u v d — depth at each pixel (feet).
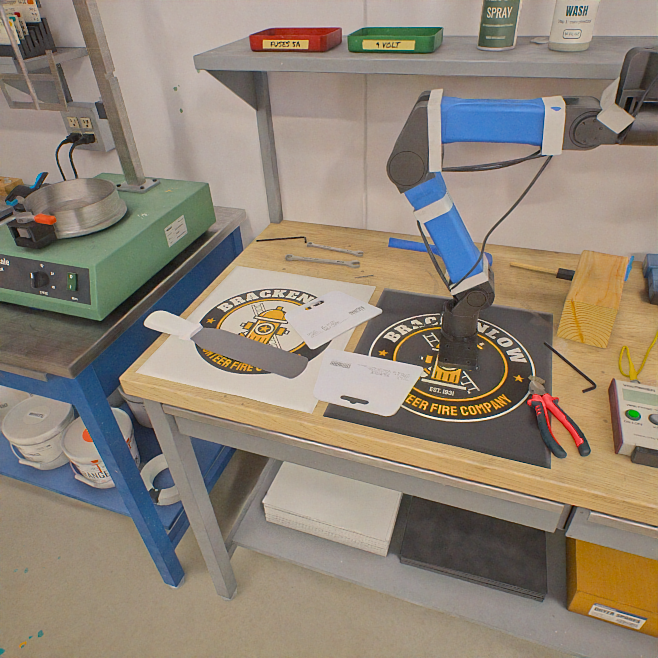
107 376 3.544
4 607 4.922
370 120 3.968
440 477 2.626
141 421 5.775
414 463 2.619
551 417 2.675
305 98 4.036
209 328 3.383
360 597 4.850
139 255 3.608
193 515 3.995
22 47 3.977
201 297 3.744
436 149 2.430
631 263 3.587
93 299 3.301
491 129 2.395
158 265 3.830
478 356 3.082
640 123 2.228
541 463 2.448
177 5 3.939
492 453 2.506
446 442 2.569
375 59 2.878
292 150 4.338
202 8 3.889
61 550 5.368
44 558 5.305
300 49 3.122
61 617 4.824
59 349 3.217
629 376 2.880
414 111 2.360
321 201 4.537
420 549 4.375
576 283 3.151
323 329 3.343
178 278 3.988
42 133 5.140
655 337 3.138
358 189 4.349
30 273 3.421
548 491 2.410
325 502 4.627
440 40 3.050
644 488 2.316
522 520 2.754
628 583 3.860
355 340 3.263
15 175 5.621
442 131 2.427
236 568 5.129
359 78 3.811
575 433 2.532
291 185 4.542
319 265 4.038
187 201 4.038
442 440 2.581
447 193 2.700
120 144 4.015
